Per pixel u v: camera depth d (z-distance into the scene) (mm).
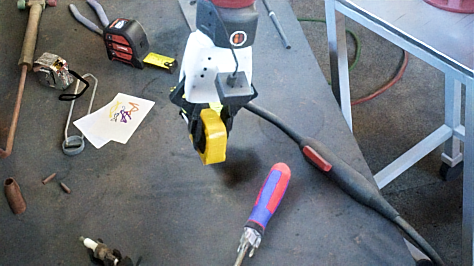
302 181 1323
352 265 1193
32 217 1355
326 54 2845
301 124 1419
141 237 1288
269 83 1510
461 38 1544
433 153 2440
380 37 2870
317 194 1299
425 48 1549
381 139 2511
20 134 1511
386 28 1618
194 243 1263
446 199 2310
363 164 1331
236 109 1287
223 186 1340
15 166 1451
